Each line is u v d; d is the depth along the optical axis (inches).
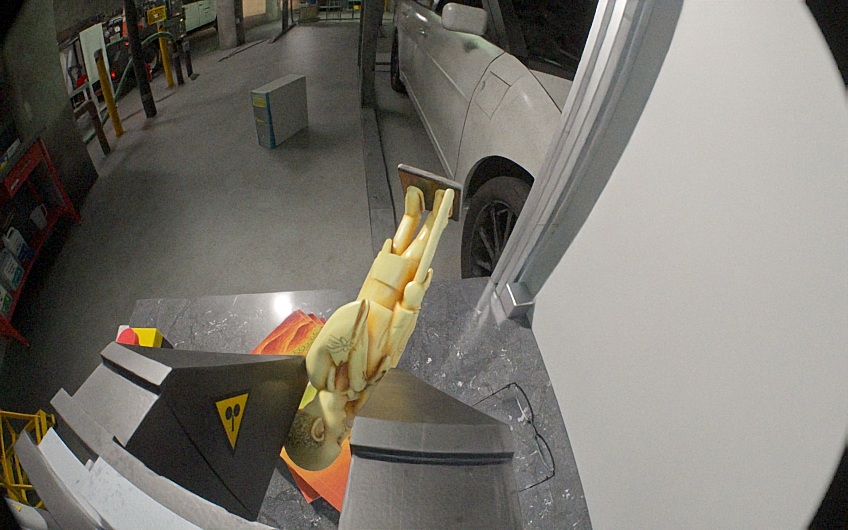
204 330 14.31
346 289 17.59
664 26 5.54
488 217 43.89
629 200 9.52
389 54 160.62
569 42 74.27
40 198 35.89
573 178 12.08
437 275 54.95
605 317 11.26
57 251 41.14
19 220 26.24
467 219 47.00
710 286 6.06
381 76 126.06
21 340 20.46
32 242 31.69
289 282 49.69
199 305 15.20
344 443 10.29
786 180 2.81
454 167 51.66
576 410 12.88
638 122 8.30
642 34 6.55
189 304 15.08
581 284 12.87
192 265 48.40
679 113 6.33
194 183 63.72
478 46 40.02
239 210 59.16
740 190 4.60
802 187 2.26
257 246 53.61
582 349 12.77
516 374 15.47
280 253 53.33
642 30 6.42
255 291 47.47
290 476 10.76
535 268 16.83
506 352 16.28
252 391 2.94
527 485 11.62
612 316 10.83
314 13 265.91
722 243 5.52
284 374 3.91
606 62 7.70
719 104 4.61
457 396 14.41
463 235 49.20
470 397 14.43
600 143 10.61
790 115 2.07
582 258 12.72
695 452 5.63
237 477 2.36
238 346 14.22
